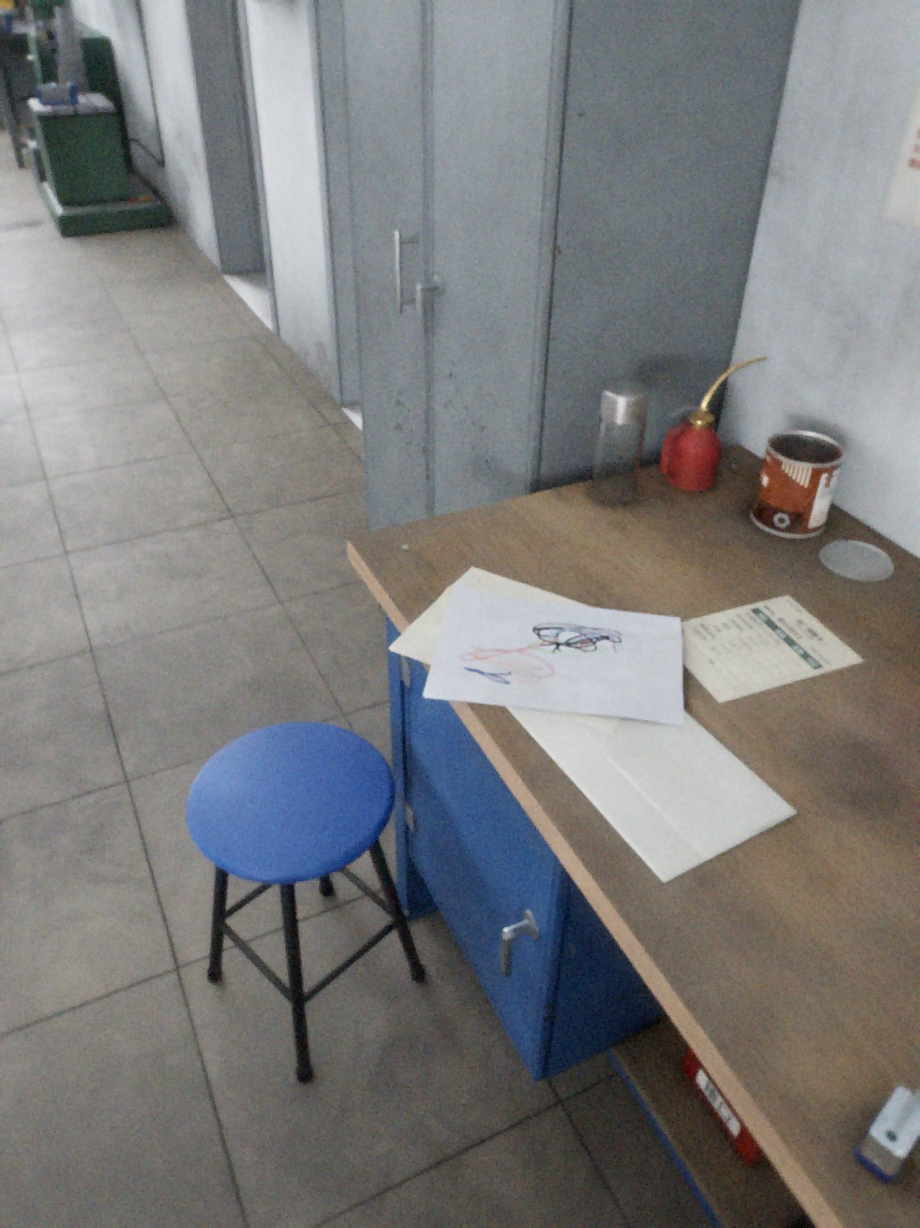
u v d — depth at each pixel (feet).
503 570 4.243
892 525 4.477
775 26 4.207
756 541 4.470
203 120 14.679
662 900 2.826
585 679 3.617
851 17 3.995
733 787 3.189
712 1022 2.516
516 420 4.990
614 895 2.839
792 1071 2.411
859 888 2.871
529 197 4.318
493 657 3.729
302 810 4.463
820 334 4.582
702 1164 4.110
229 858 4.225
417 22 4.872
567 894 3.603
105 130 17.733
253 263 16.204
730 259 4.806
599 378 4.851
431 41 4.783
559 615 3.961
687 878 2.893
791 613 4.006
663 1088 4.375
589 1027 4.332
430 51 4.813
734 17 4.097
